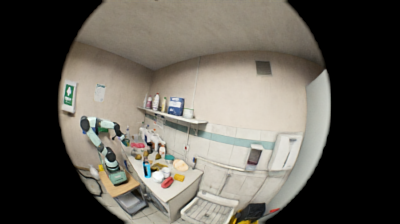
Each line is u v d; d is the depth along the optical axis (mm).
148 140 1240
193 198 698
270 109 589
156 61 1351
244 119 718
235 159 673
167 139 1191
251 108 697
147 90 1690
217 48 887
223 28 568
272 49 557
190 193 610
